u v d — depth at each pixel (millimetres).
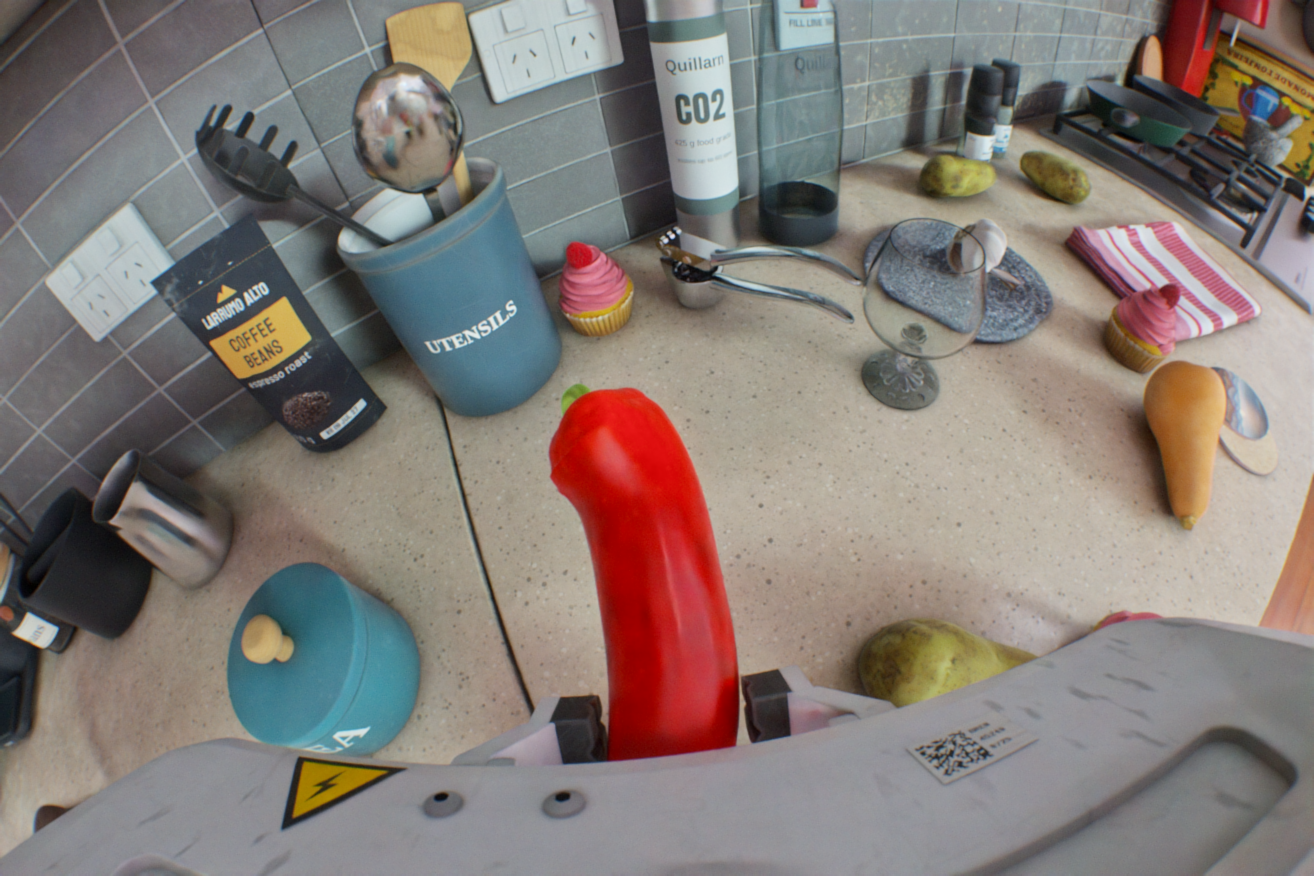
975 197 489
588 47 337
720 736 96
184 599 301
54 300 219
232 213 286
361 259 255
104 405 296
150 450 351
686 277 431
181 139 228
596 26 327
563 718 98
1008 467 284
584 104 378
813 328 386
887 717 66
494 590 288
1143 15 569
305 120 276
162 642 275
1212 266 357
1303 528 808
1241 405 258
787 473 310
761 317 402
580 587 282
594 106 383
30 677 231
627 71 373
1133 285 345
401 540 317
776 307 407
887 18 426
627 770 63
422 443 371
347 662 200
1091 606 218
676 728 93
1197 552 214
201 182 256
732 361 376
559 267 481
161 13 163
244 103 242
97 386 282
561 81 356
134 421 325
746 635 252
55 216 188
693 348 390
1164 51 639
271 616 218
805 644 243
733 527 293
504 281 312
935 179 465
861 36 433
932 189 481
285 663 200
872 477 298
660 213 493
